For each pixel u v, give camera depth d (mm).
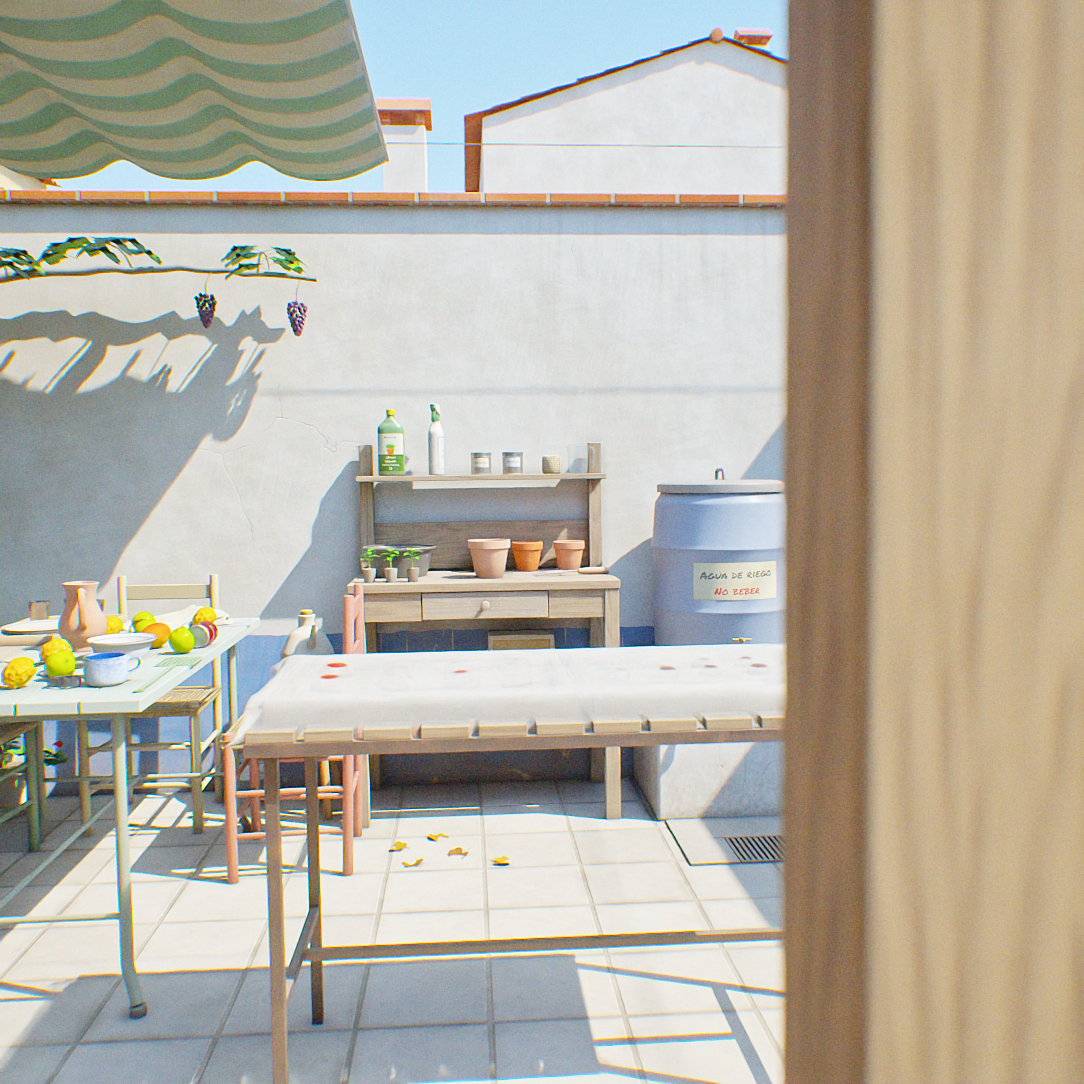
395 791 3962
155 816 3705
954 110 323
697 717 1838
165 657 2750
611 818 3606
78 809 3795
